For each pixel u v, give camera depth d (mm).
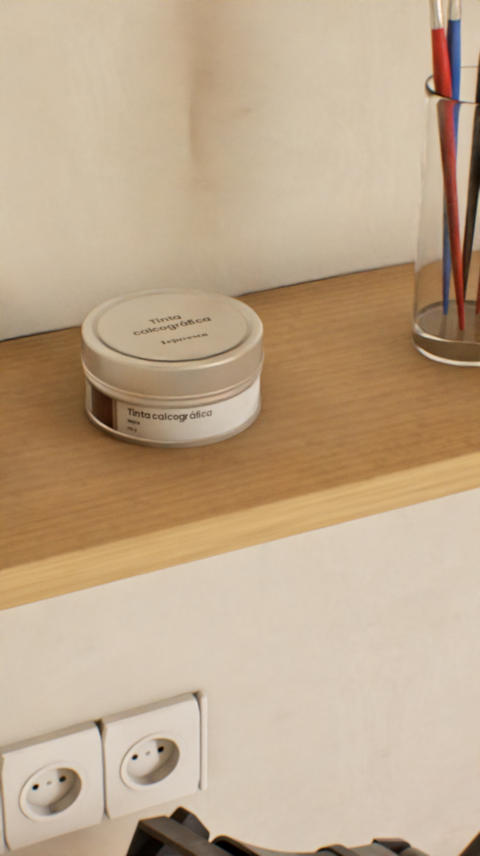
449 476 847
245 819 1220
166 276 982
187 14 912
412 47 984
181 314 878
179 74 927
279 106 963
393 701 1232
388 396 899
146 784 1147
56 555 764
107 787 1131
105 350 840
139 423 845
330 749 1226
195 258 985
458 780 1305
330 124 984
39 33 880
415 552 1173
